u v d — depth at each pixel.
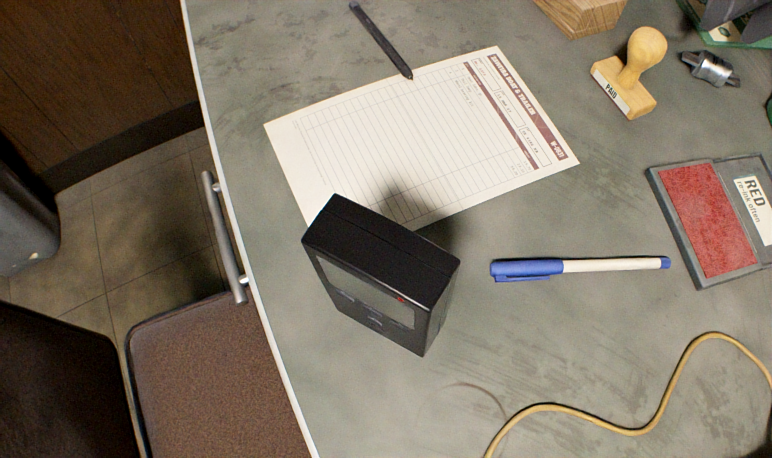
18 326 0.344
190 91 0.981
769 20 0.364
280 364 0.298
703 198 0.364
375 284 0.205
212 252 1.037
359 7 0.366
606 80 0.375
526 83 0.378
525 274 0.328
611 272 0.347
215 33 0.346
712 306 0.355
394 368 0.306
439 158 0.346
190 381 0.541
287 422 0.554
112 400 0.472
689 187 0.364
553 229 0.348
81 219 0.997
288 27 0.358
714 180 0.371
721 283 0.359
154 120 0.994
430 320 0.222
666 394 0.328
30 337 0.358
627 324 0.339
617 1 0.373
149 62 0.840
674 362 0.339
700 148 0.393
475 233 0.337
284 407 0.554
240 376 0.546
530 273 0.328
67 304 0.947
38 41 0.628
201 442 0.523
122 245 1.003
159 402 0.528
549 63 0.388
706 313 0.353
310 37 0.358
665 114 0.395
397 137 0.345
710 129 0.401
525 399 0.315
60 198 0.998
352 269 0.201
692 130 0.396
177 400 0.533
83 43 0.699
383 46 0.359
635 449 0.319
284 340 0.299
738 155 0.391
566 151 0.366
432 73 0.365
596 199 0.360
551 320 0.331
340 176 0.331
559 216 0.351
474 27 0.386
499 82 0.373
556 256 0.343
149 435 0.523
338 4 0.371
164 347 0.547
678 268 0.358
